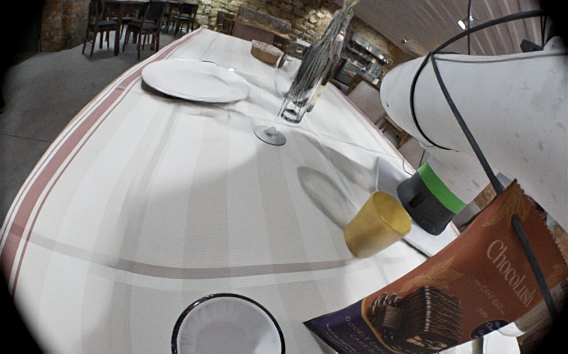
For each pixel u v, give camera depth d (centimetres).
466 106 11.2
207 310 12.3
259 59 88.6
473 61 10.9
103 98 25.2
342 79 688.0
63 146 16.0
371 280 23.4
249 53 94.5
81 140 18.4
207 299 11.9
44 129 76.4
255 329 13.3
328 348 15.1
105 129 21.9
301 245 23.5
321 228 26.9
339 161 43.6
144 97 31.2
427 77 16.7
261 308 13.0
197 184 23.5
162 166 22.8
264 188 28.0
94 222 13.9
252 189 26.9
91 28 146.6
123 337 9.1
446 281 7.2
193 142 28.5
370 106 150.2
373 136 70.9
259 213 24.5
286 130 43.7
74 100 108.2
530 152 5.6
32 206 9.8
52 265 8.8
